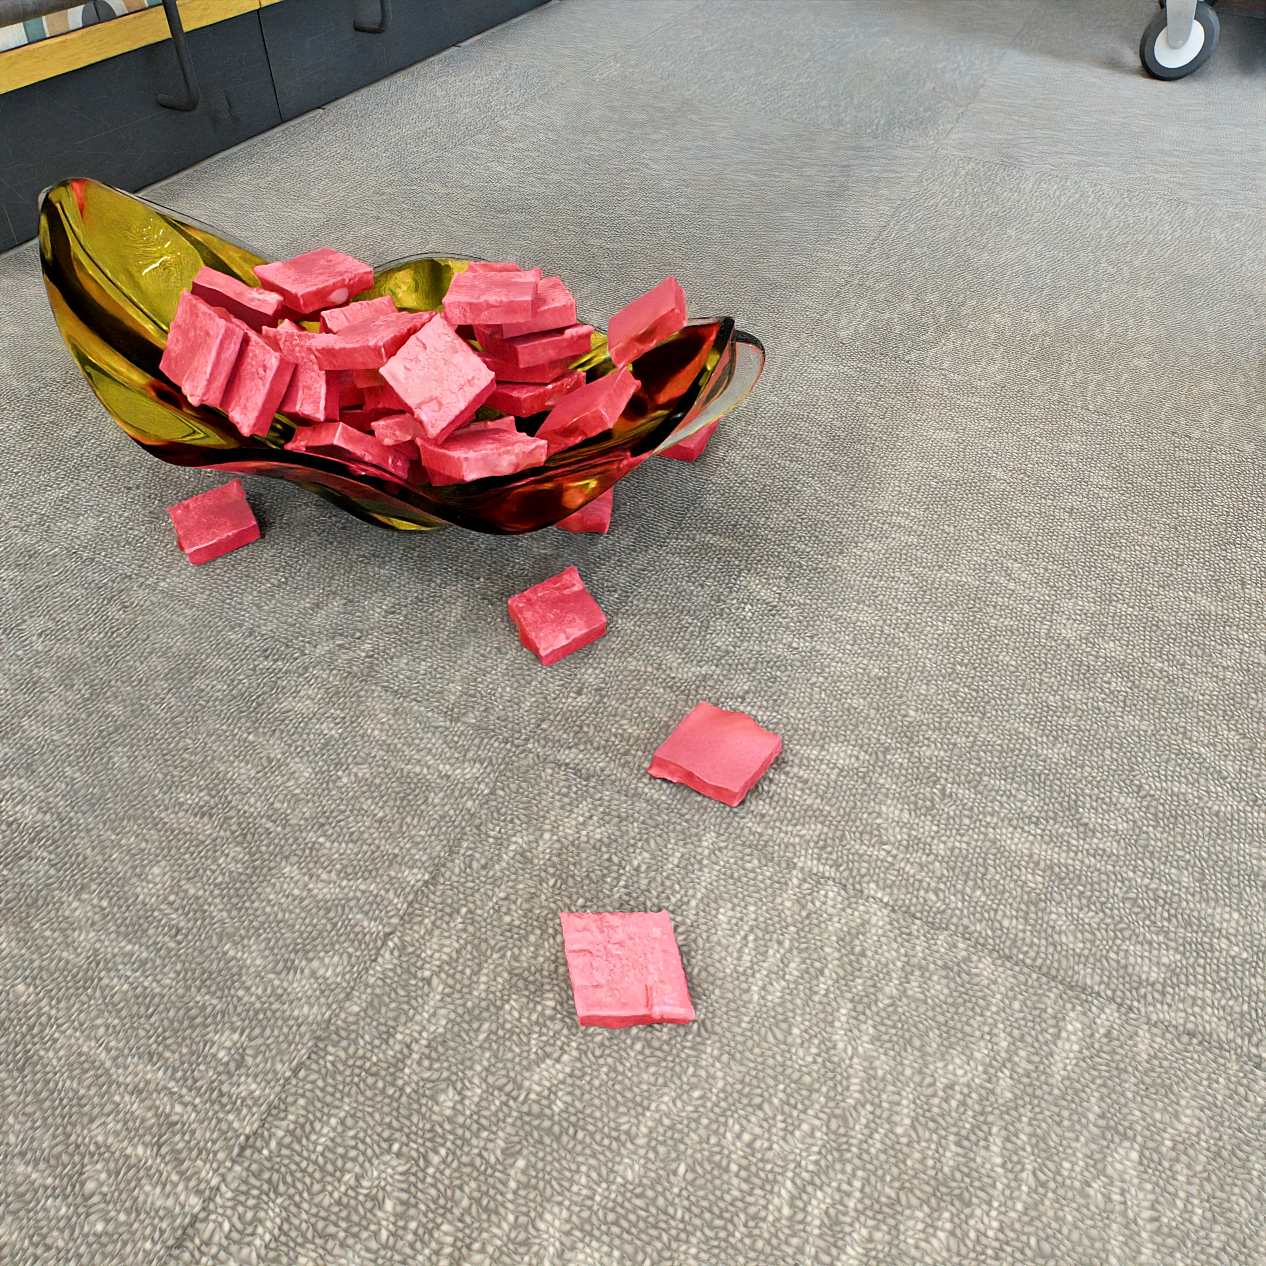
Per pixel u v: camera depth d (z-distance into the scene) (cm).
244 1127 36.8
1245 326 85.4
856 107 121.8
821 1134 37.5
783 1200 35.9
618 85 123.9
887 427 71.9
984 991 41.8
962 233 96.5
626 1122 37.5
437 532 61.4
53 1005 39.7
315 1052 38.9
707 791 47.6
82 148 88.5
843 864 45.9
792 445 69.7
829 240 94.1
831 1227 35.3
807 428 71.3
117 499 62.4
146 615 55.3
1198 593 60.4
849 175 105.9
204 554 57.9
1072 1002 41.6
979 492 66.8
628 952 40.8
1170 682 55.0
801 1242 35.0
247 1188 35.4
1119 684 54.7
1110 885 45.7
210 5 94.8
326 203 95.2
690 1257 34.5
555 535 61.7
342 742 49.7
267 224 91.4
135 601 56.1
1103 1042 40.5
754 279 87.7
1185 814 48.7
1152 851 47.1
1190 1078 39.6
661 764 48.0
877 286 87.7
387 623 55.7
